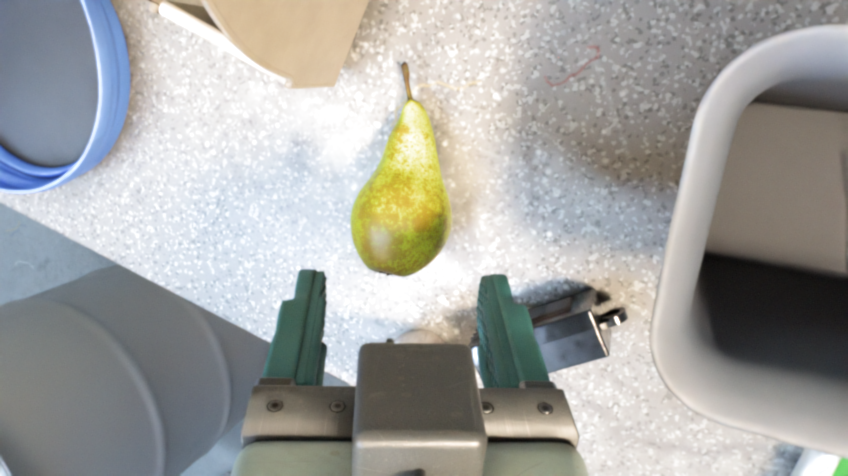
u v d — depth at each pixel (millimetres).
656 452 370
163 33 409
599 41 327
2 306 1152
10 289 1830
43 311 1103
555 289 366
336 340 423
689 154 196
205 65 405
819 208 309
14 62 446
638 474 377
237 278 437
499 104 351
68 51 430
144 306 1218
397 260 333
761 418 211
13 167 461
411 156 341
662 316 212
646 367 360
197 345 1252
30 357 997
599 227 350
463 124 360
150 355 1149
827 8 293
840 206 306
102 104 398
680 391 216
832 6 292
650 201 338
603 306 359
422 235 330
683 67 318
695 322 238
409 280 395
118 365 1087
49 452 938
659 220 339
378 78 370
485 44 346
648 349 357
